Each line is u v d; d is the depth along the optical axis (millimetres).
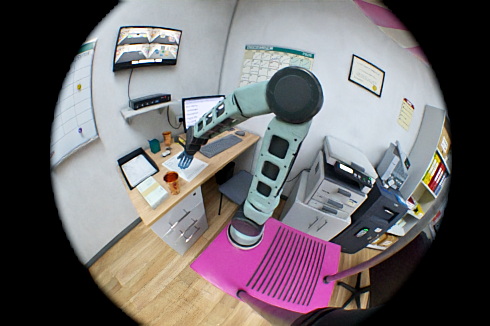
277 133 252
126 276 297
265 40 893
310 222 939
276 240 578
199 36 739
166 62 606
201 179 718
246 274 398
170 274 575
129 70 416
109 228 471
